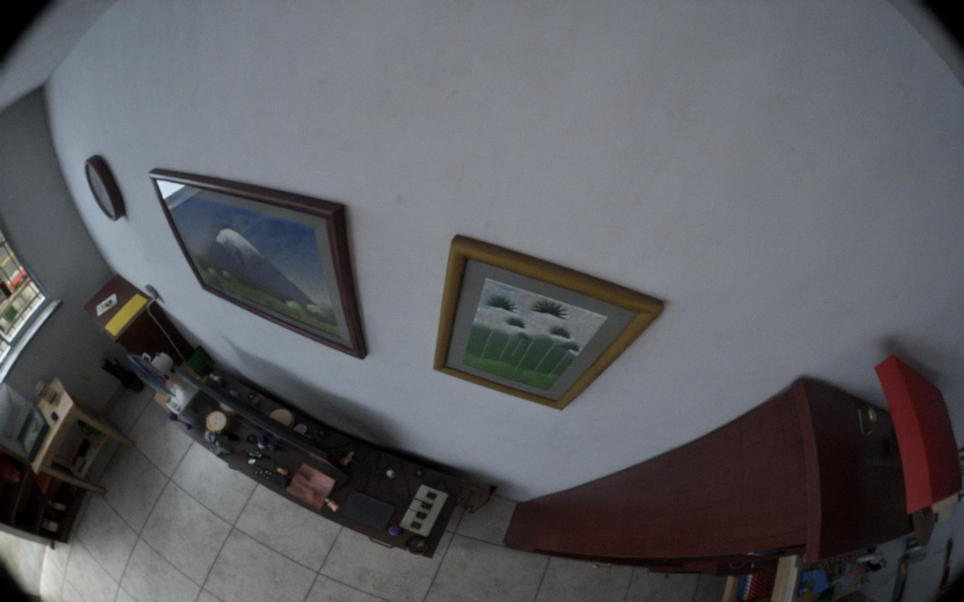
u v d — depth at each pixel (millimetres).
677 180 267
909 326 233
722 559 823
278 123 327
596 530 765
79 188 664
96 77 242
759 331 359
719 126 212
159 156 418
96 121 358
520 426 781
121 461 1191
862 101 117
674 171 261
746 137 208
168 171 438
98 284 1183
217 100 306
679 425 587
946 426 149
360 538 1413
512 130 281
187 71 264
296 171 383
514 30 201
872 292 243
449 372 626
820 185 203
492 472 1244
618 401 576
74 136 417
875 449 281
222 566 1029
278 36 227
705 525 418
